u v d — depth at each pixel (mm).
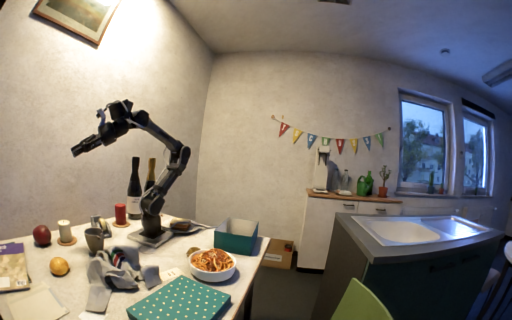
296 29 1722
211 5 1381
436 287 418
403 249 479
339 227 909
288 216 2147
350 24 1445
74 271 274
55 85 520
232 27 1768
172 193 1875
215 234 680
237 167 2280
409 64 1764
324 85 2090
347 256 694
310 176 2109
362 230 709
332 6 1256
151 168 925
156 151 1581
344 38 1708
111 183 1082
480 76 1102
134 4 875
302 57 2145
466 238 432
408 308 438
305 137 2128
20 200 334
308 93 2127
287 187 2158
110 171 1070
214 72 2378
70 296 185
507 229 1099
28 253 179
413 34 1213
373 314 305
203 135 2381
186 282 404
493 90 1104
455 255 410
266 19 1604
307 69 2132
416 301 433
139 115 556
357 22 1382
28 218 376
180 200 2031
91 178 899
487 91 1241
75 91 681
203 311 310
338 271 762
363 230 709
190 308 310
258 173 2227
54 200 593
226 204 2300
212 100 2369
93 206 909
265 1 1328
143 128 603
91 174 898
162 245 624
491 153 1498
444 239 479
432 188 1747
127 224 712
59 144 630
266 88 2229
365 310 339
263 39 1990
